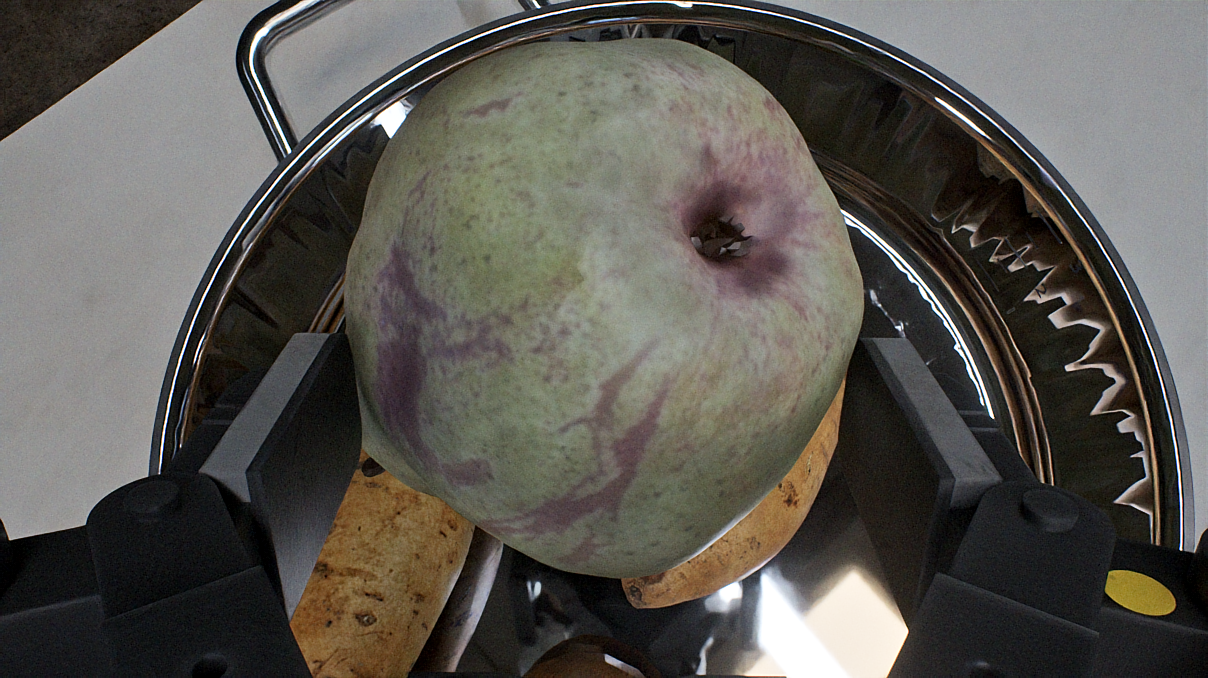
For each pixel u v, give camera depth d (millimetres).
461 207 105
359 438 138
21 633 85
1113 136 317
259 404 110
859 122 276
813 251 115
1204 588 85
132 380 315
